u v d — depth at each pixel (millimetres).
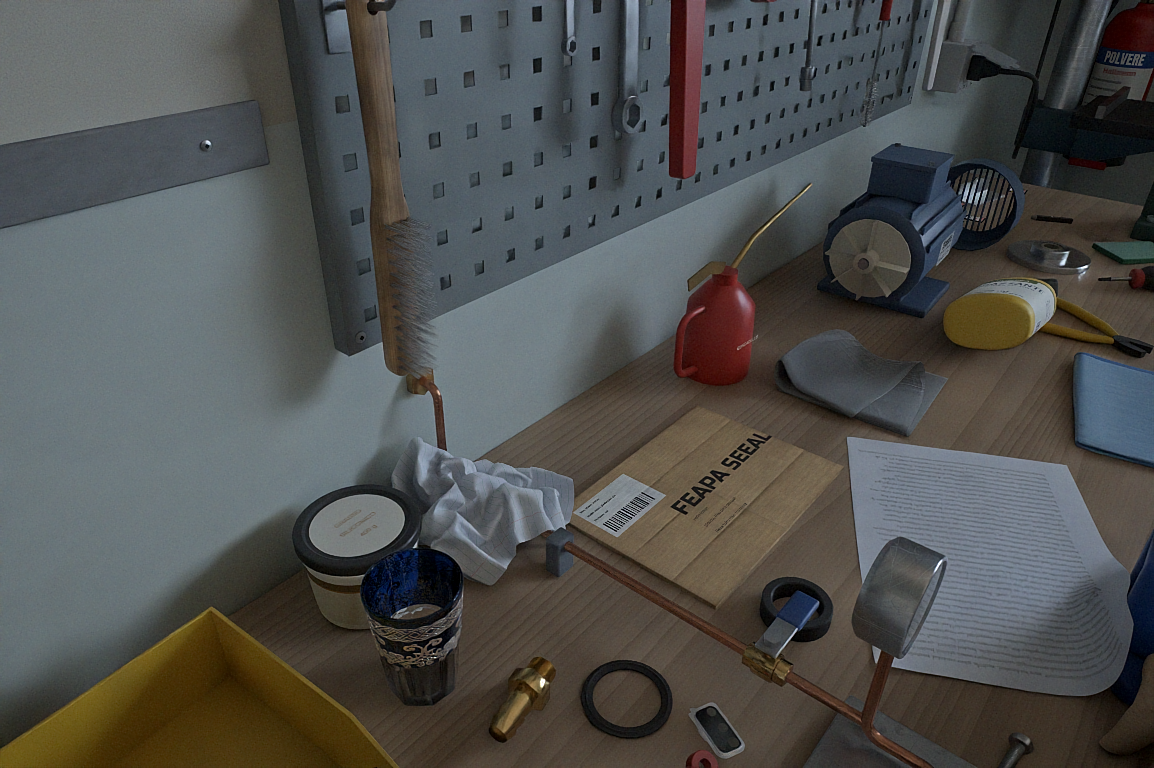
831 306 1101
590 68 702
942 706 559
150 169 459
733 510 728
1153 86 2188
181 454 544
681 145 766
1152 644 565
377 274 563
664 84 826
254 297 546
